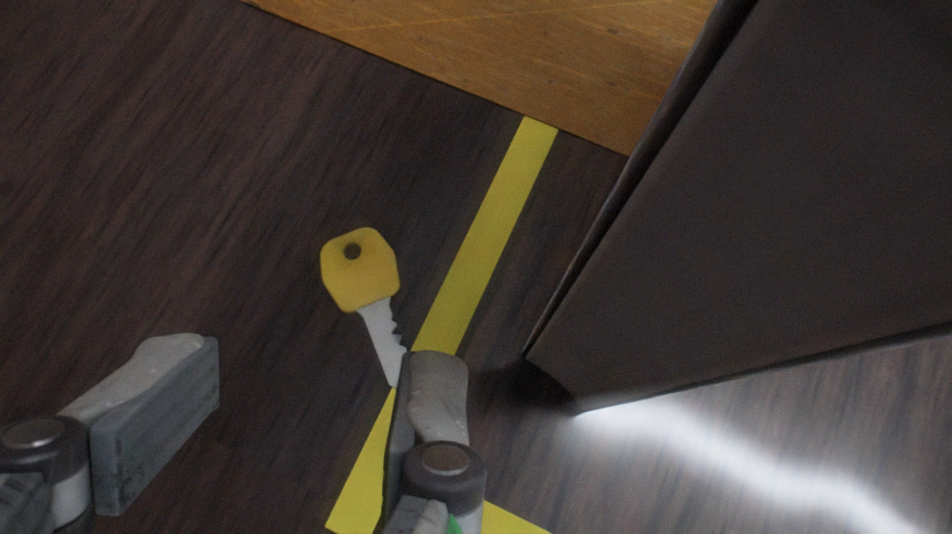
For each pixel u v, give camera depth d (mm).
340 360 185
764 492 175
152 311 188
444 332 187
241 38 219
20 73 213
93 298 189
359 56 217
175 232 196
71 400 180
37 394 180
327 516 171
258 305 189
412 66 215
